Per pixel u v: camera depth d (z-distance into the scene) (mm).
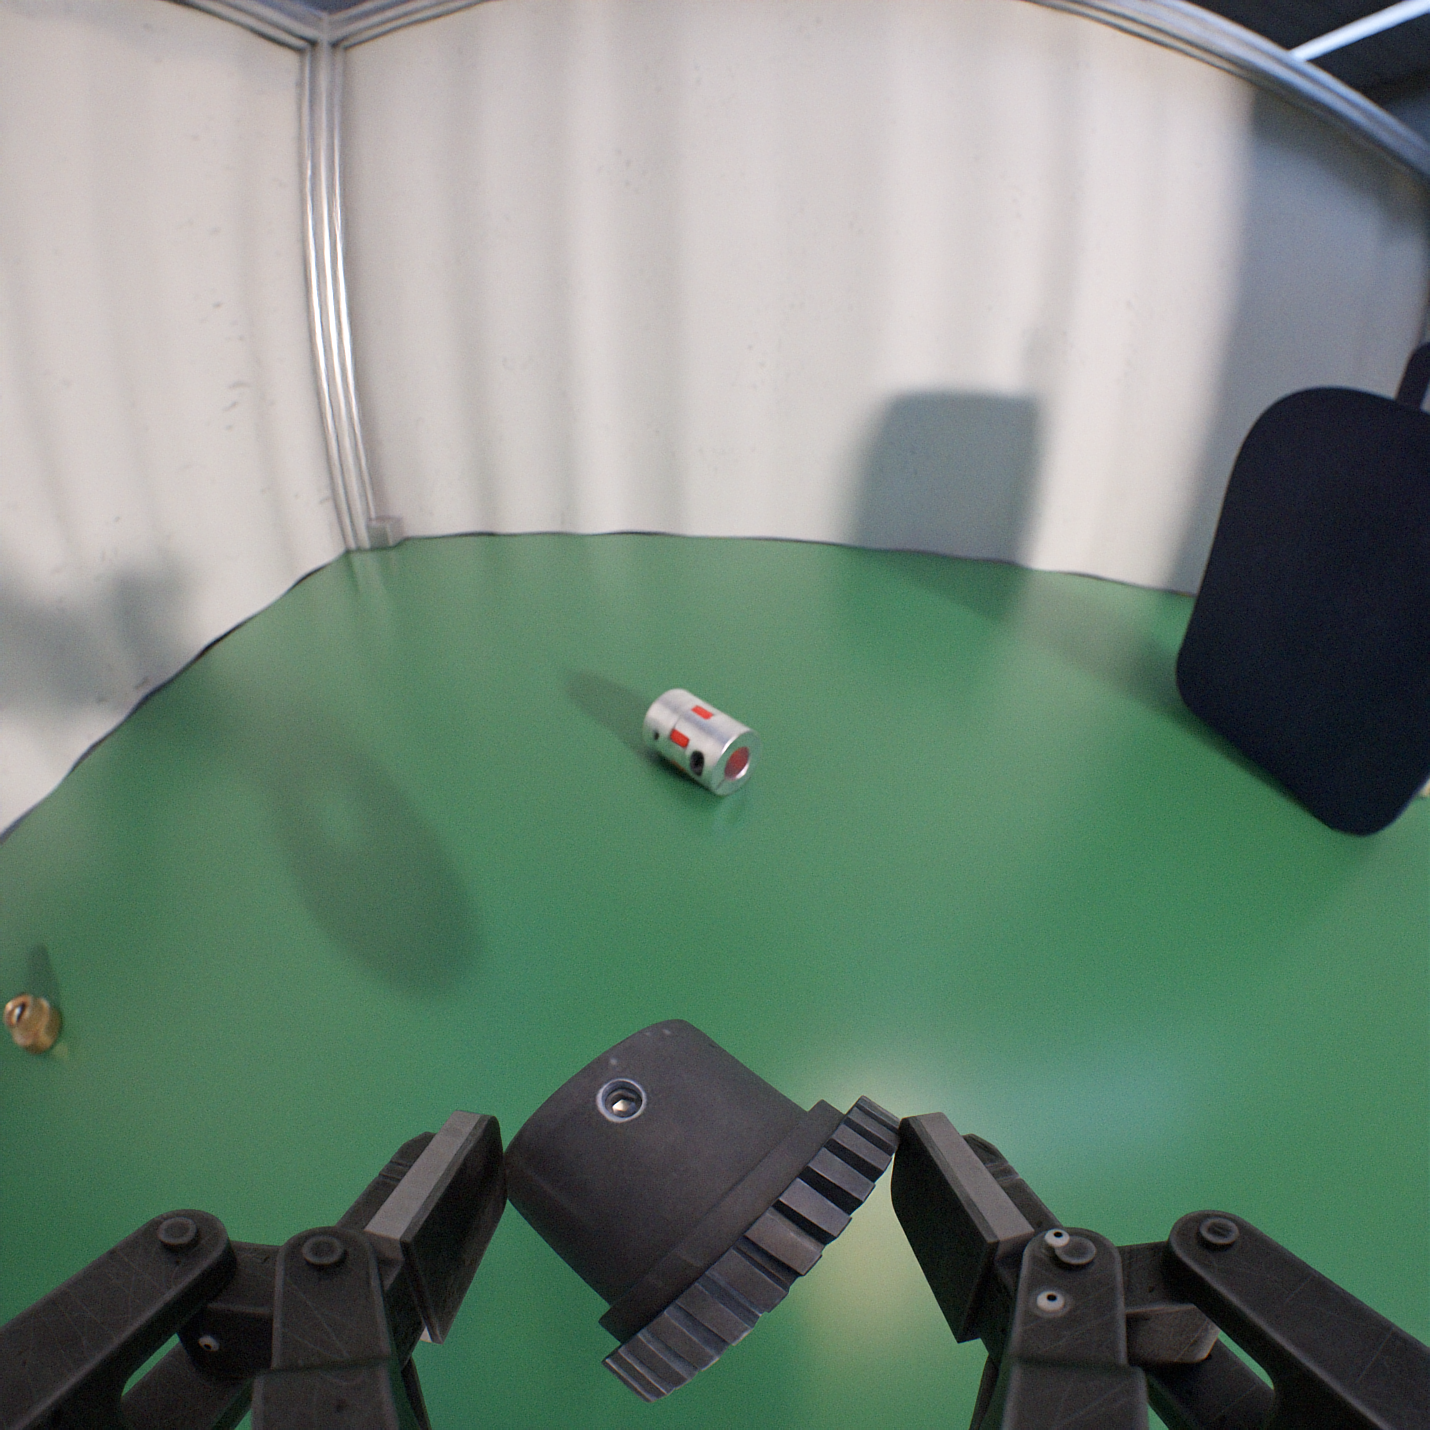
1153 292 445
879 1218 148
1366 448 207
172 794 300
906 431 600
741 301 534
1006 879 275
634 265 522
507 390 609
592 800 323
